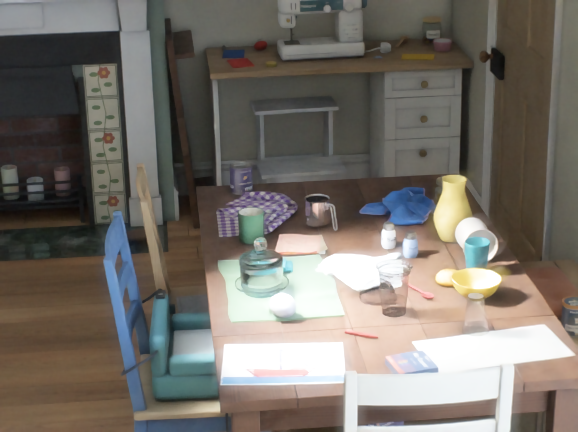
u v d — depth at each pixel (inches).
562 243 187.85
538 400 125.83
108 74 232.76
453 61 235.56
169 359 142.28
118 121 236.04
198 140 254.44
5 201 244.48
